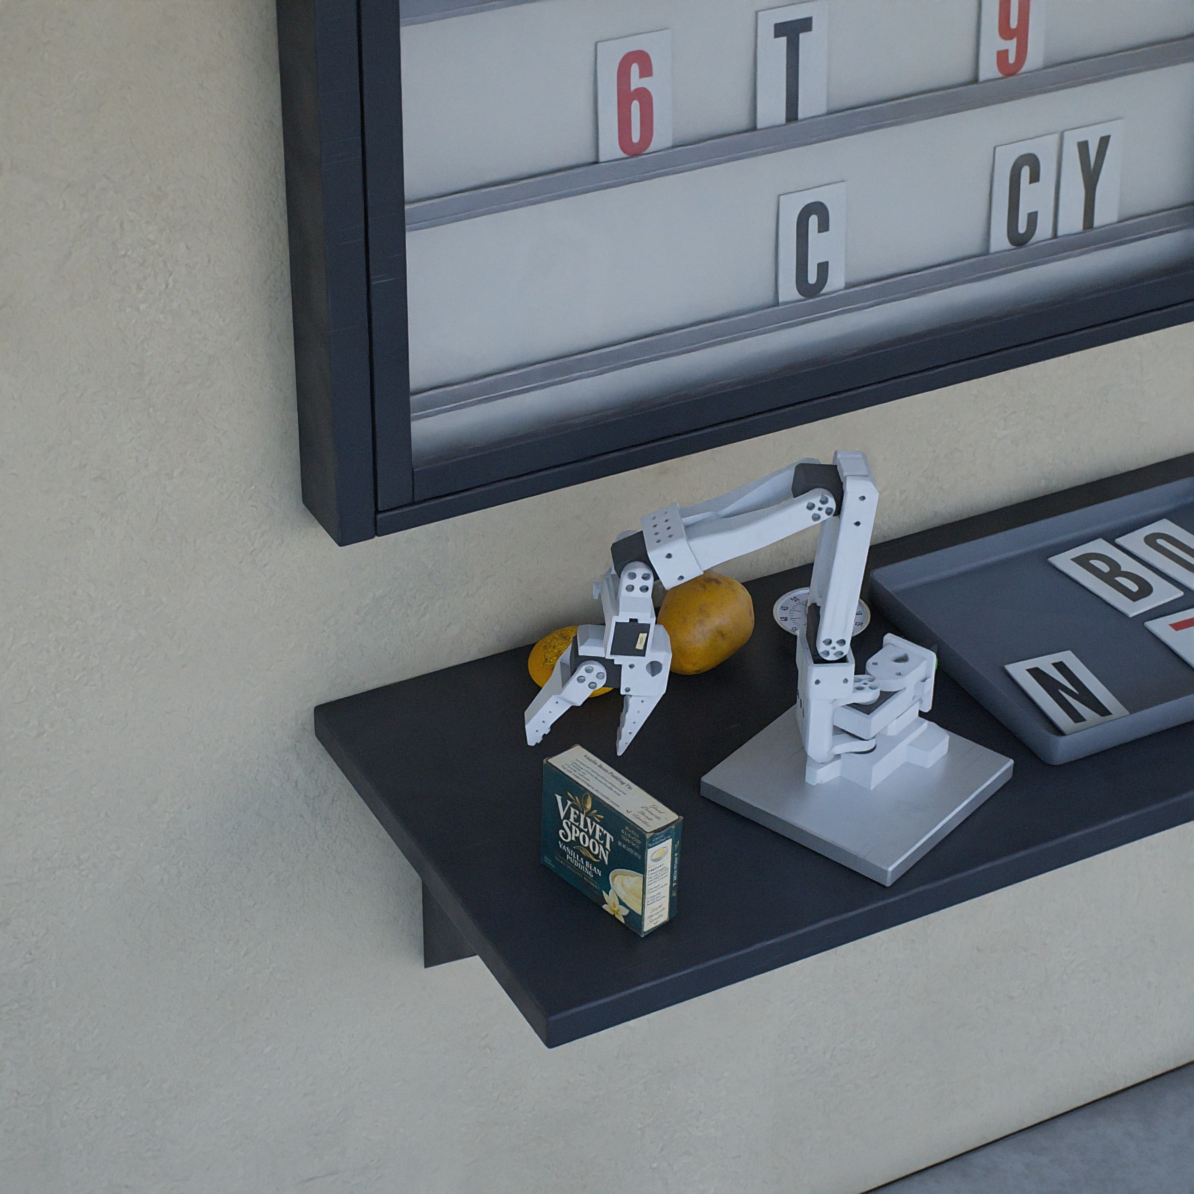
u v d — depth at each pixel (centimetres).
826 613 193.1
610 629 191.2
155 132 182.8
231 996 223.8
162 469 196.0
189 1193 232.5
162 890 214.9
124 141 182.0
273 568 204.9
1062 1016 279.4
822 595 193.8
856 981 261.0
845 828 198.0
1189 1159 282.0
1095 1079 287.5
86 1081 220.9
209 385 194.4
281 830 217.7
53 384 188.4
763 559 228.3
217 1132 230.6
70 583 197.0
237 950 221.7
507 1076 244.3
